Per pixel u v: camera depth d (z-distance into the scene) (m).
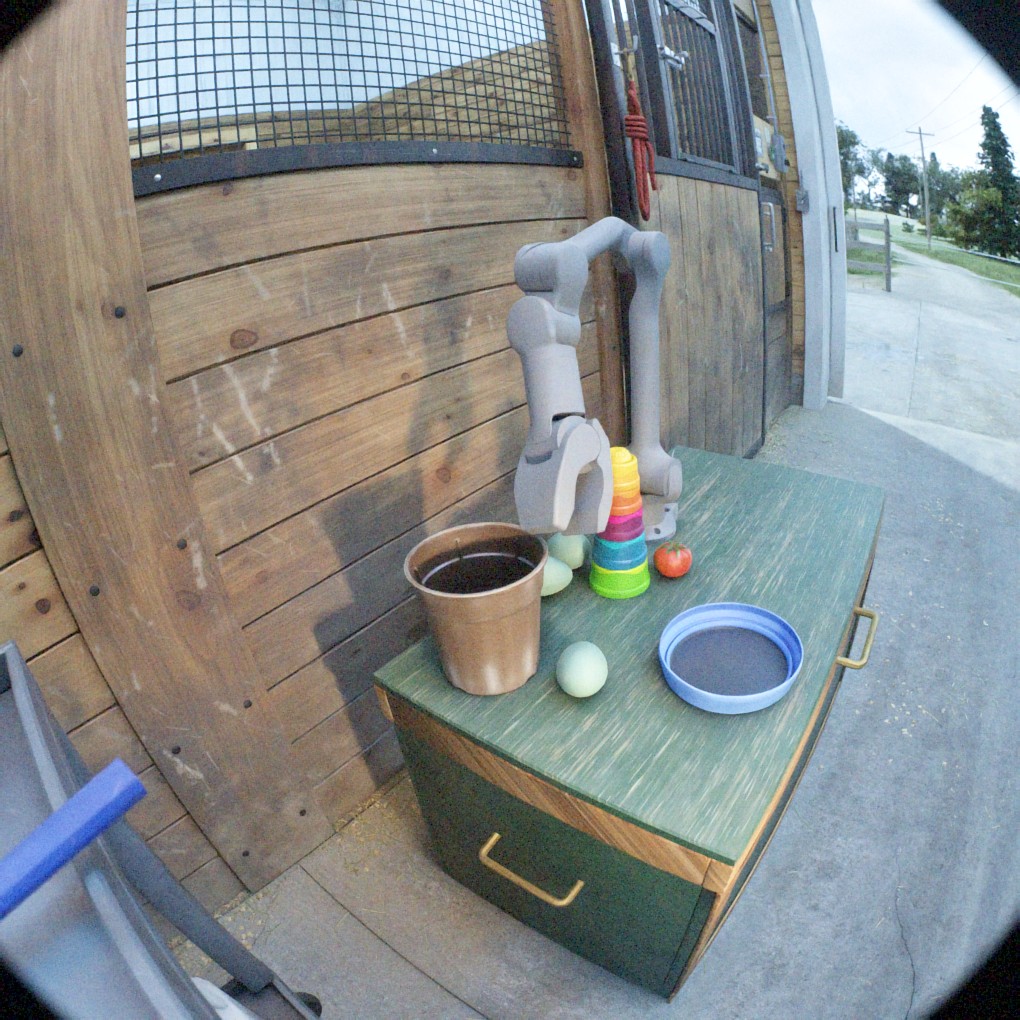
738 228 1.964
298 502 0.937
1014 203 28.410
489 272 1.155
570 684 0.650
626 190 1.322
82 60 0.451
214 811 0.868
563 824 0.621
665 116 1.415
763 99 2.389
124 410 0.664
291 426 0.898
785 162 2.458
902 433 2.688
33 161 0.463
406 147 0.915
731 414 2.180
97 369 0.621
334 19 3.951
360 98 4.289
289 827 1.007
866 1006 0.561
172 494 0.744
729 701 0.597
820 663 0.656
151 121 3.174
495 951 0.840
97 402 0.632
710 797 0.518
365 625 1.112
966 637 1.305
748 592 0.814
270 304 0.818
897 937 0.661
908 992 0.547
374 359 0.993
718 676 0.666
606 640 0.767
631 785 0.551
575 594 0.870
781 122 2.502
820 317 2.865
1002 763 0.900
